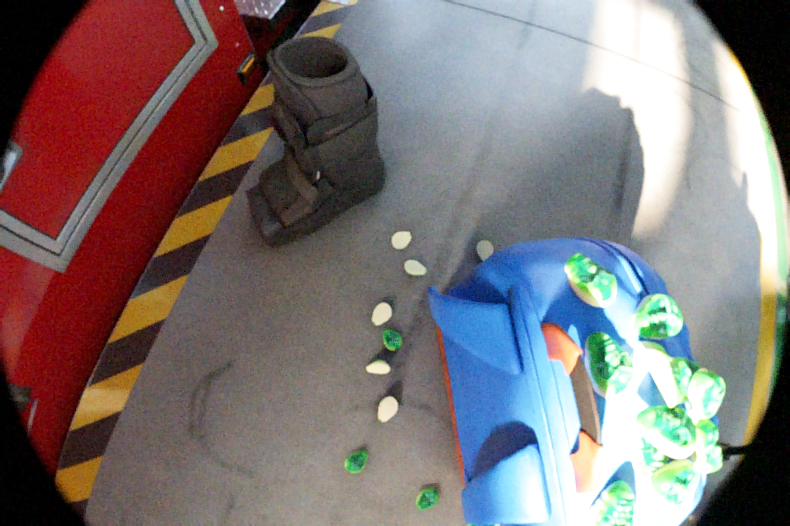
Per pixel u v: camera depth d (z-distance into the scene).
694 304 0.685
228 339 0.667
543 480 0.246
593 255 0.277
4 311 0.507
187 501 0.573
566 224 0.743
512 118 0.833
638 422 0.205
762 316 0.672
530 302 0.254
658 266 0.712
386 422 0.621
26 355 0.576
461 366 0.497
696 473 0.191
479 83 0.868
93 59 0.532
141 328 0.672
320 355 0.658
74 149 0.568
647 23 0.972
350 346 0.663
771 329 0.661
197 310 0.685
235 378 0.644
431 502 0.569
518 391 0.296
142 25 0.599
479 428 0.436
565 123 0.830
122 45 0.578
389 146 0.806
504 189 0.770
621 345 0.233
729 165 0.800
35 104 0.456
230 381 0.642
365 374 0.647
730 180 0.785
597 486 0.186
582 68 0.892
